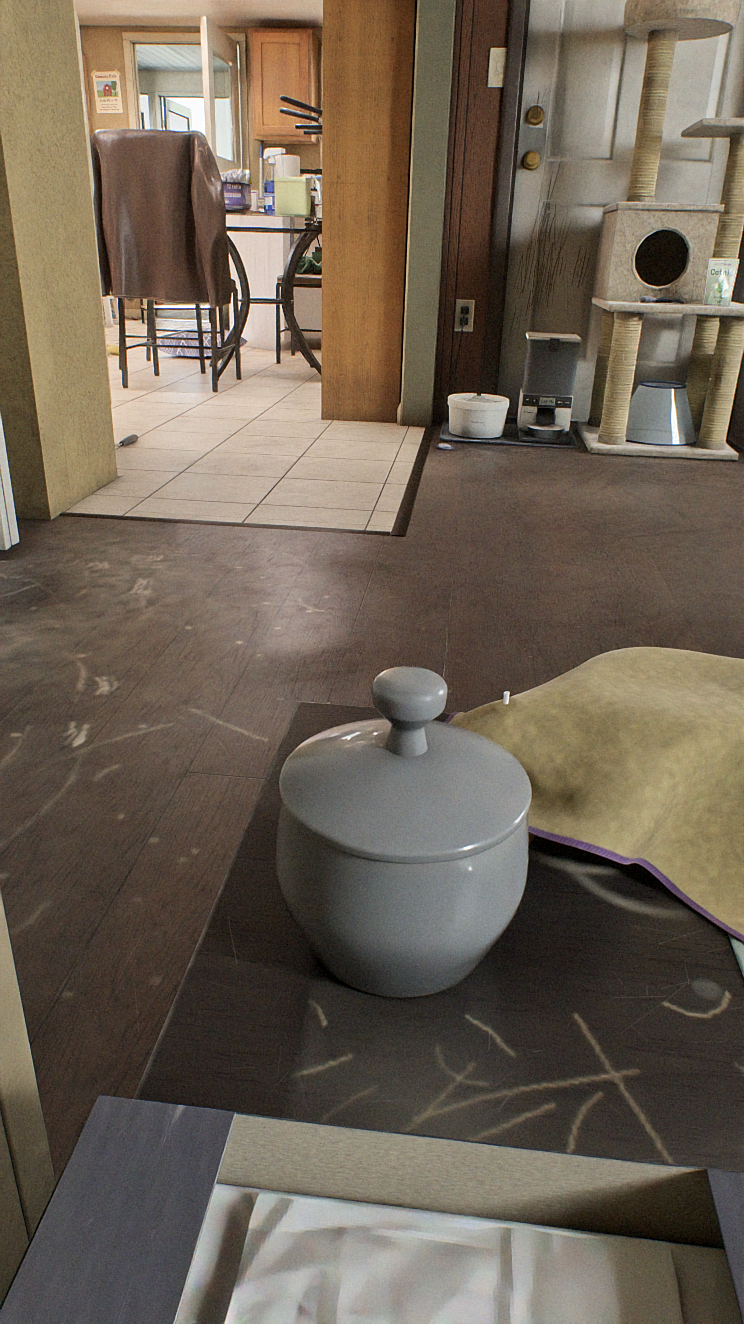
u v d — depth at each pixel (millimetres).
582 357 3520
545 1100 296
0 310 1983
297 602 1724
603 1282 183
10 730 1245
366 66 3034
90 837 1028
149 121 9628
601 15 3045
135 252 3828
